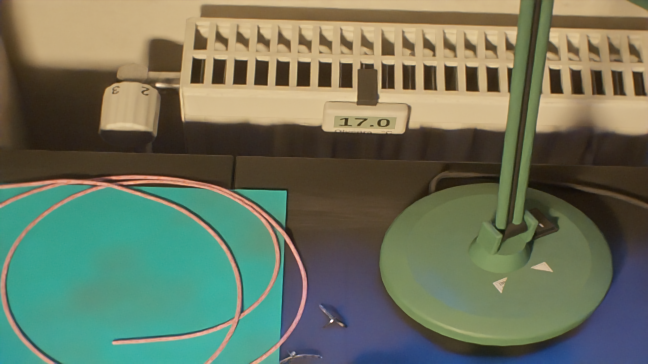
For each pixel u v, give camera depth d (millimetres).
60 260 1060
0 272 1052
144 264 1060
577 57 1214
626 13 1219
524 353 1033
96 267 1057
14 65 1306
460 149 1230
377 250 1077
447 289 1030
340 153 1238
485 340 1022
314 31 1181
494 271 1035
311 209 1096
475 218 1063
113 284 1050
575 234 1061
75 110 1377
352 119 1154
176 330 1031
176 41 1267
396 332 1039
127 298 1044
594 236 1064
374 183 1111
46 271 1054
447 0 1206
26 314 1034
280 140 1217
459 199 1075
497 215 988
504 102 1153
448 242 1051
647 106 1156
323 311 1047
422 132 1206
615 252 1084
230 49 1167
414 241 1052
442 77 1159
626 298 1062
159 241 1072
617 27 1238
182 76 1153
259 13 1227
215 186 1098
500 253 1022
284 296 1053
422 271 1038
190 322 1035
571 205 1082
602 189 1115
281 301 1047
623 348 1038
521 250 1024
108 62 1299
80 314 1035
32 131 1414
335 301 1052
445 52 1209
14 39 1268
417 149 1232
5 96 1295
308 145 1220
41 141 1432
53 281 1050
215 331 1031
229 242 1073
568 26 1238
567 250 1051
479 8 1216
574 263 1046
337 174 1114
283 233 1076
